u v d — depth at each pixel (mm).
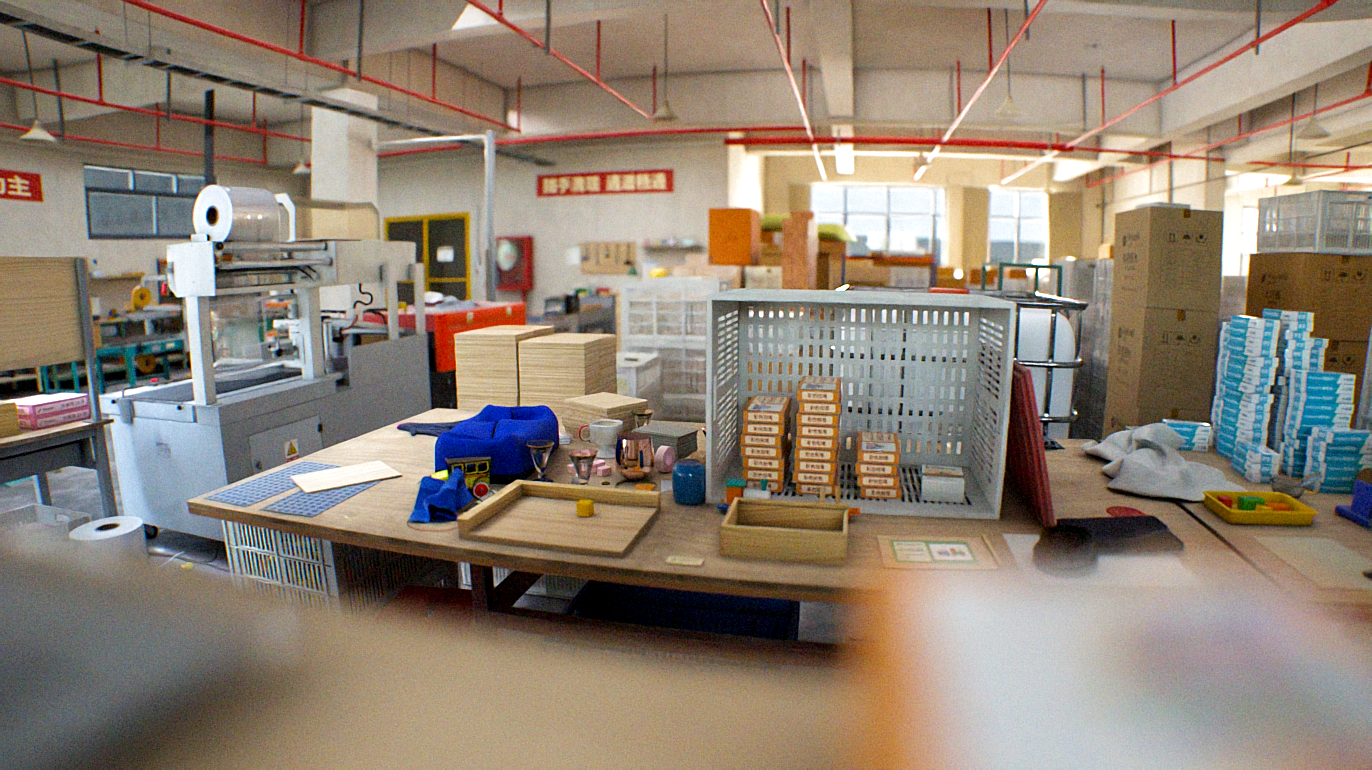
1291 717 83
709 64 8831
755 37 7656
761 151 11824
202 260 2609
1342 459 1535
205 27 4037
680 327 4805
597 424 2085
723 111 9274
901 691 100
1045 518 1415
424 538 1407
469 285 11638
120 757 145
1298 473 1694
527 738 170
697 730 176
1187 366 3532
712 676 202
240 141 10431
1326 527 1329
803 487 1674
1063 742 84
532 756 163
